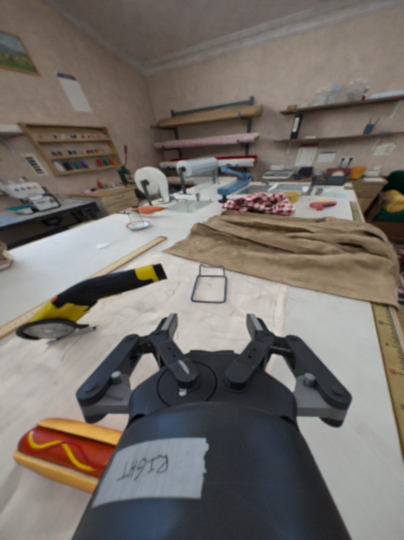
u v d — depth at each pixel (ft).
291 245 1.487
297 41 5.284
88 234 2.297
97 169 7.069
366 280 1.219
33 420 0.695
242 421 0.180
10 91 4.623
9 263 1.709
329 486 0.524
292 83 5.943
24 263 1.755
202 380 0.310
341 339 0.903
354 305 1.079
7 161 5.000
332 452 0.580
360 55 5.046
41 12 4.601
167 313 1.110
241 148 7.992
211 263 1.509
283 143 7.256
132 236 2.159
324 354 0.845
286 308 1.091
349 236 1.478
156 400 0.272
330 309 1.065
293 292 1.202
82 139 6.062
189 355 0.377
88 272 1.554
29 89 4.881
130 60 6.640
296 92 6.060
